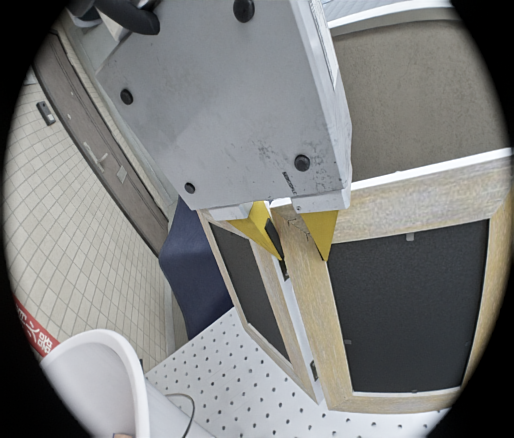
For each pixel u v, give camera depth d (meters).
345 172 0.085
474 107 0.464
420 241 0.133
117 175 1.833
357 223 0.140
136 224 1.731
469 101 0.470
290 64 0.065
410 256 0.139
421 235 0.132
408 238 0.134
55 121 1.192
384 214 0.132
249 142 0.088
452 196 0.115
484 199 0.108
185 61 0.075
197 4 0.061
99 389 0.257
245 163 0.096
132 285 1.296
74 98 1.627
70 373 0.236
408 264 0.141
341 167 0.082
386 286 0.152
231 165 0.100
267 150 0.088
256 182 0.101
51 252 0.800
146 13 0.063
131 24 0.060
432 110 0.581
